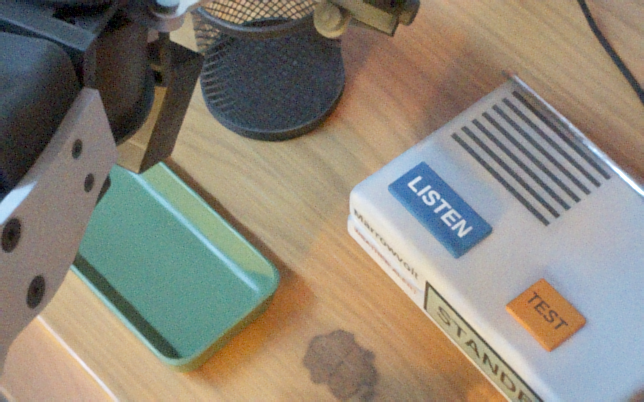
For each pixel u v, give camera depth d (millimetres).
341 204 698
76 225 388
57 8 386
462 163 654
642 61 742
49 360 928
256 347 655
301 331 659
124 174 708
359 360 650
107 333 661
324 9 577
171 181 684
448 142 661
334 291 670
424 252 628
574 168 651
